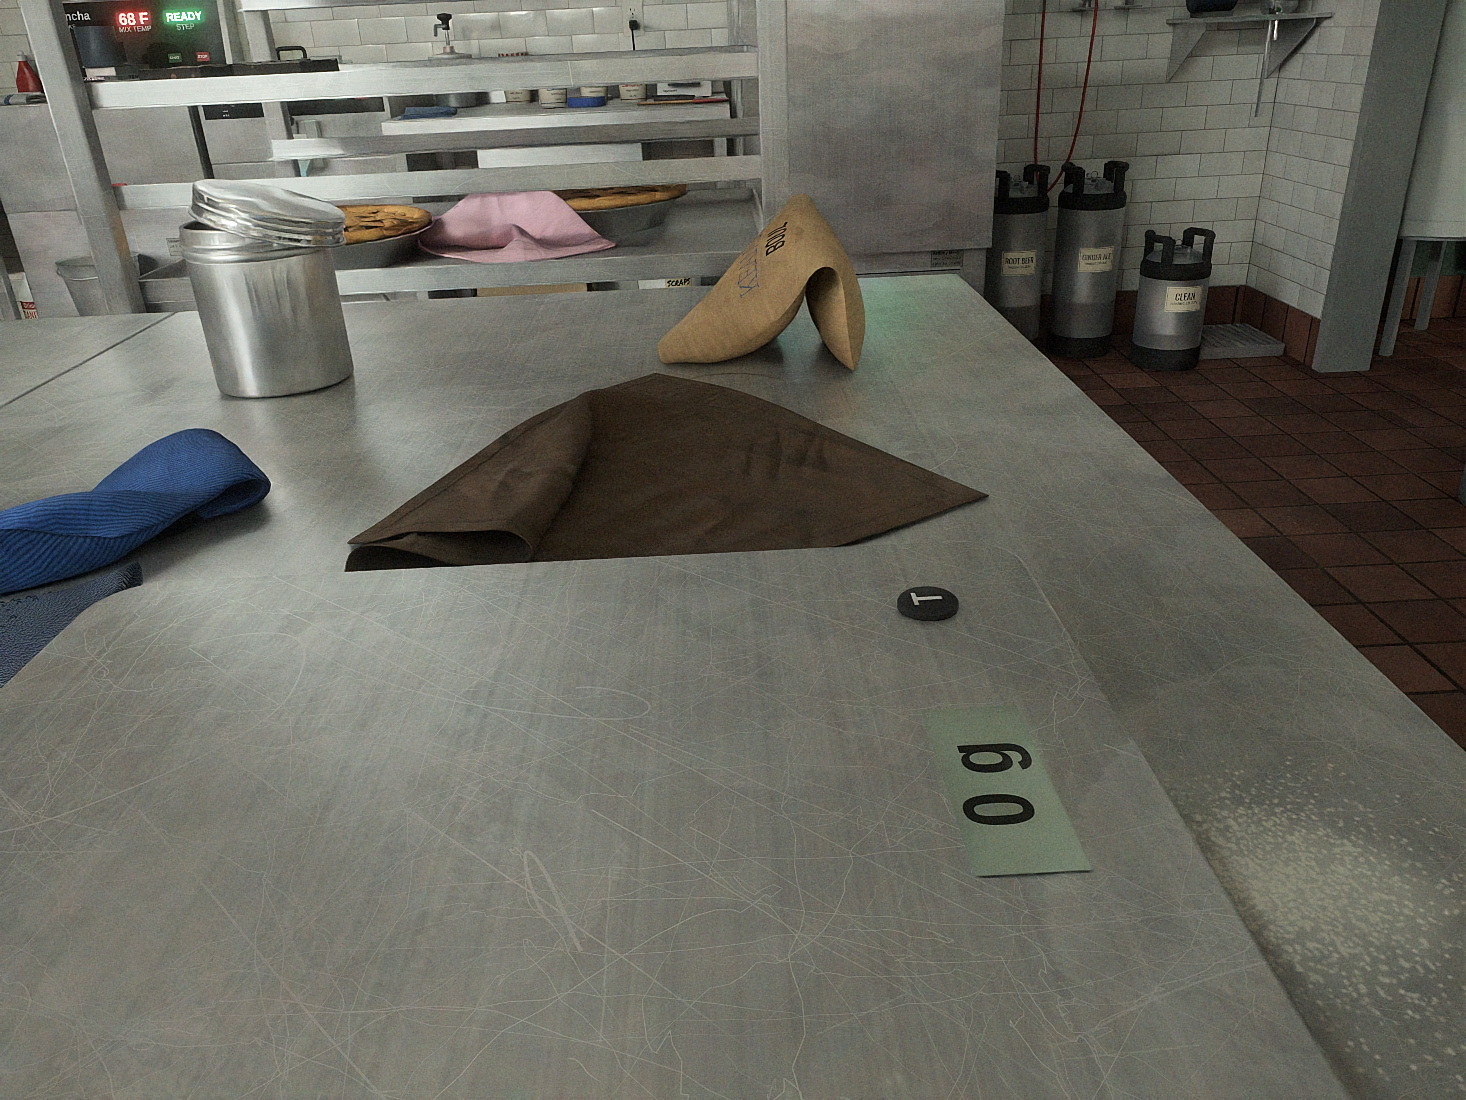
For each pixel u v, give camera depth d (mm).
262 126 3257
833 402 617
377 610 338
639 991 199
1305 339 3648
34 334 856
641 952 208
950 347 709
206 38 3516
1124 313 4074
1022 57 3697
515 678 298
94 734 282
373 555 434
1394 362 3640
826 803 245
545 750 268
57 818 252
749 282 678
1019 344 709
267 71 1031
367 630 326
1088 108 3772
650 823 241
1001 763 255
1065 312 3795
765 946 208
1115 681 348
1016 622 314
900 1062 183
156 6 3487
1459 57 3265
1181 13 3654
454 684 297
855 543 448
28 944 216
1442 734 316
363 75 966
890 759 258
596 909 218
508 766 262
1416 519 2540
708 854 231
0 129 3222
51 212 3325
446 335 796
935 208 3199
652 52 1385
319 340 674
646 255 1046
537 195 1219
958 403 606
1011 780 249
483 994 200
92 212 985
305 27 3597
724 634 315
